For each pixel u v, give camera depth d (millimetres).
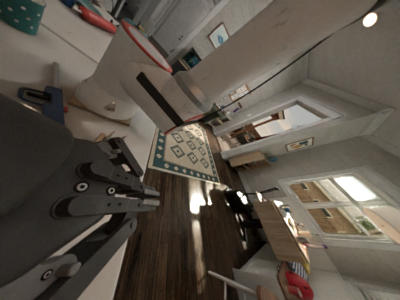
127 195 120
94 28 519
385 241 1819
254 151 3054
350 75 2057
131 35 181
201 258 1095
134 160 118
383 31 1416
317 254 2061
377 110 1942
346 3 123
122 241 75
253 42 153
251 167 3592
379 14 1359
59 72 284
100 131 281
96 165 69
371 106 2004
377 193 2122
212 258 1190
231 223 1828
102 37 530
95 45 456
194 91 198
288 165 3074
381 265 1700
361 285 1561
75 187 61
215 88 199
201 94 204
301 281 1178
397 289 1483
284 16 135
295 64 2761
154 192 136
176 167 1540
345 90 2311
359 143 2501
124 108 302
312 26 137
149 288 713
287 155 3215
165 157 1481
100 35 526
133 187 103
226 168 3137
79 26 444
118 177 84
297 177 2813
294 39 147
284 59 173
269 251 1806
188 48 2413
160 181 1219
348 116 2141
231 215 1964
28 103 208
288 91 3246
